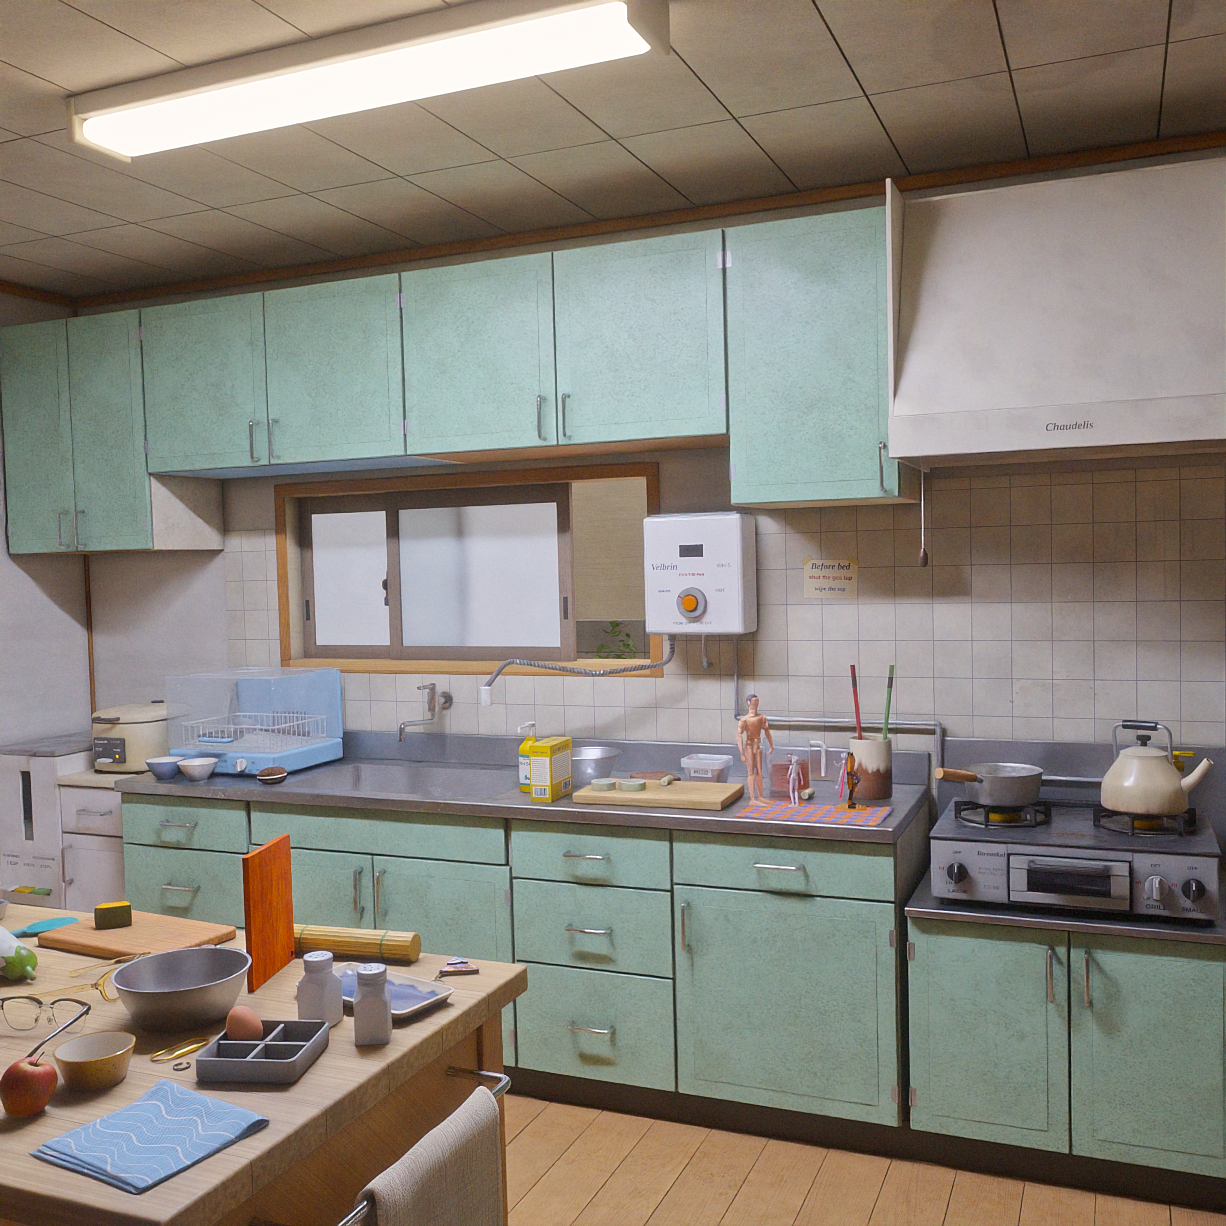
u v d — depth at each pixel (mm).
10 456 4168
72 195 3268
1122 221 2717
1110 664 3162
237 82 2427
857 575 3407
